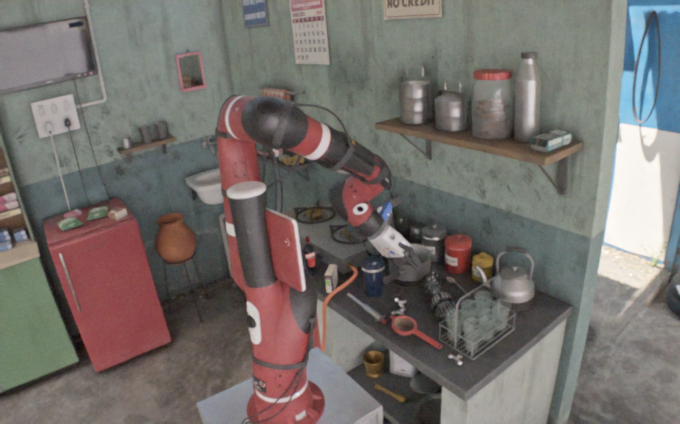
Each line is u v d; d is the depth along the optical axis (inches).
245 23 106.75
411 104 62.96
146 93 111.20
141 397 93.22
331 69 85.93
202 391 94.26
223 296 128.42
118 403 91.69
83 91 102.14
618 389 82.08
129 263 97.39
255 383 44.43
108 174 110.77
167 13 108.71
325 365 53.21
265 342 42.04
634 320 100.16
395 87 73.76
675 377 82.06
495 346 52.77
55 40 92.98
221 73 121.41
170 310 122.18
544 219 58.43
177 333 113.84
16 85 90.66
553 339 58.40
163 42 110.18
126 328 100.49
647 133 112.99
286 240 37.37
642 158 116.03
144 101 111.44
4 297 88.11
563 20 48.25
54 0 92.89
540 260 60.72
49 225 97.61
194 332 113.81
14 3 88.28
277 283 41.22
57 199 104.75
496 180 63.08
